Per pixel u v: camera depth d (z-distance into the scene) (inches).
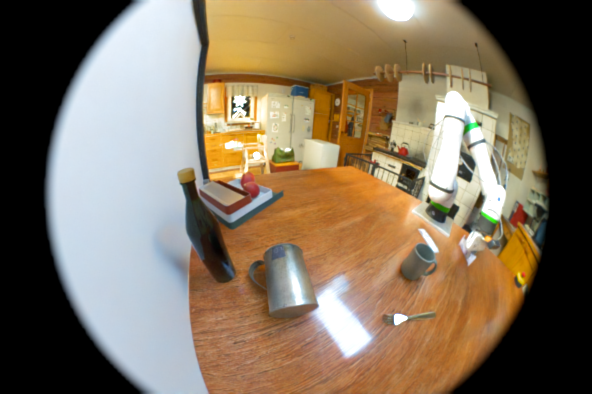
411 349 4.19
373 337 6.64
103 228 2.04
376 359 4.63
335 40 45.53
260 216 21.68
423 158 66.60
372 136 105.03
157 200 8.35
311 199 27.53
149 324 2.39
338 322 8.53
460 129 10.53
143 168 6.38
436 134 40.86
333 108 137.34
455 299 6.36
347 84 81.13
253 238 17.38
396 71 38.17
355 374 3.84
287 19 30.62
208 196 18.74
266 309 9.53
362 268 13.79
